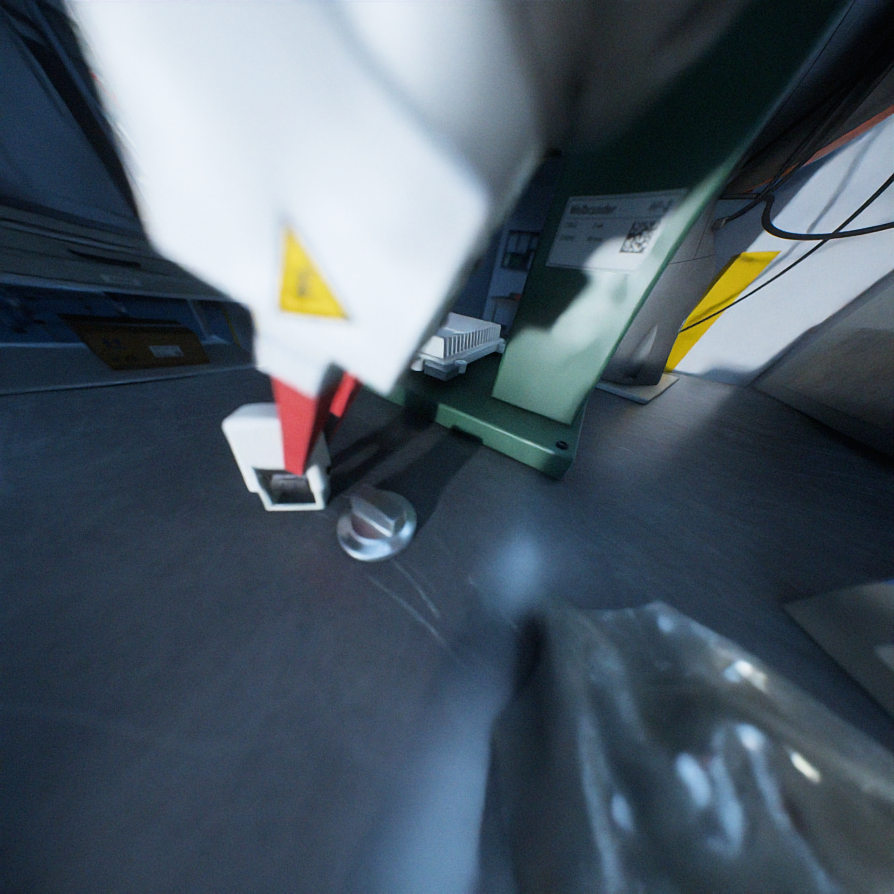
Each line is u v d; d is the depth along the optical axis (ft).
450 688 0.365
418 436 0.870
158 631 0.383
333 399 0.341
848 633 0.499
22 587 0.420
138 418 0.739
